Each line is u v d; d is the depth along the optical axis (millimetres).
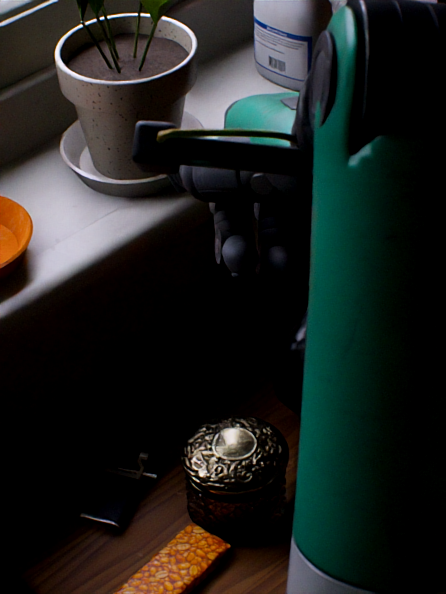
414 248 517
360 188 523
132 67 1183
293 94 725
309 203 659
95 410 1307
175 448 1243
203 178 721
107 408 1319
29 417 1241
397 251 518
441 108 519
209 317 1370
